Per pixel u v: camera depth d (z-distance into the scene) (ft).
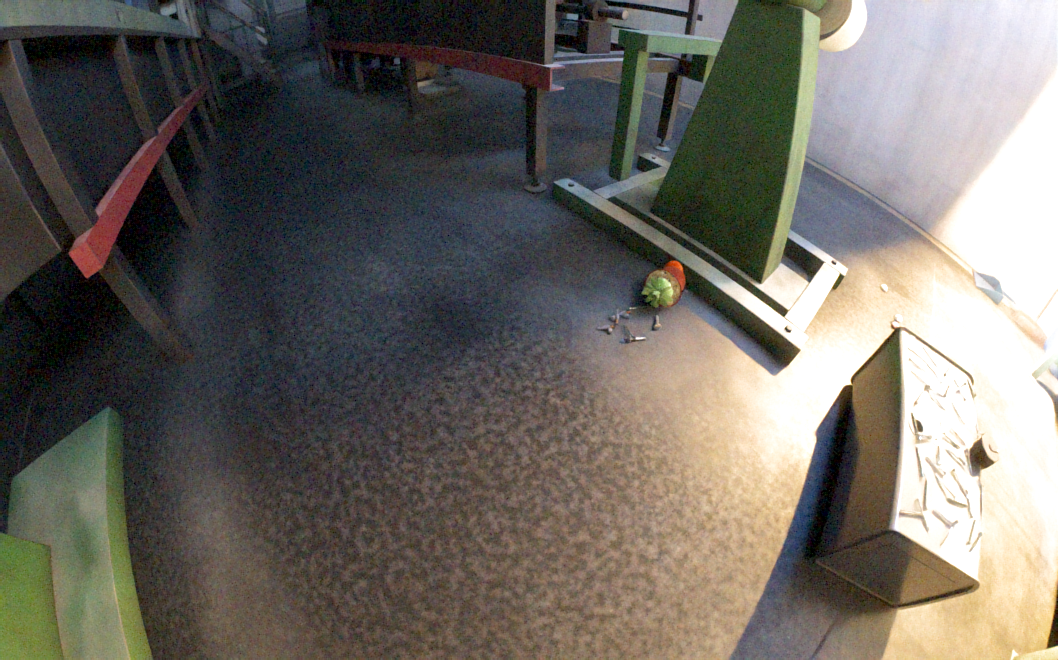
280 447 2.253
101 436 1.829
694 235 3.516
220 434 2.261
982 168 3.296
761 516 1.957
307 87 10.836
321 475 2.148
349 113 7.513
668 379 2.709
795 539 1.816
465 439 2.387
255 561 1.688
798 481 2.087
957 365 1.743
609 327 3.013
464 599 1.701
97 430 1.855
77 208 1.383
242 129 7.922
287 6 25.903
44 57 0.939
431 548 1.894
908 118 4.198
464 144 5.692
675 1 6.768
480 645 1.525
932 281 3.700
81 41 1.344
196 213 4.362
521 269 3.539
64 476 1.488
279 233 4.071
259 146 6.583
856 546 1.367
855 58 4.468
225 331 2.971
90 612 0.909
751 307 2.915
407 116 6.945
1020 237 3.005
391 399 2.575
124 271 1.906
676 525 1.977
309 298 3.274
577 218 4.155
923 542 1.035
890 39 3.677
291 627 1.456
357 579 1.724
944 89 3.301
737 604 1.600
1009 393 2.277
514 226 4.029
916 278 3.715
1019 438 1.861
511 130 6.131
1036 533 1.117
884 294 3.438
